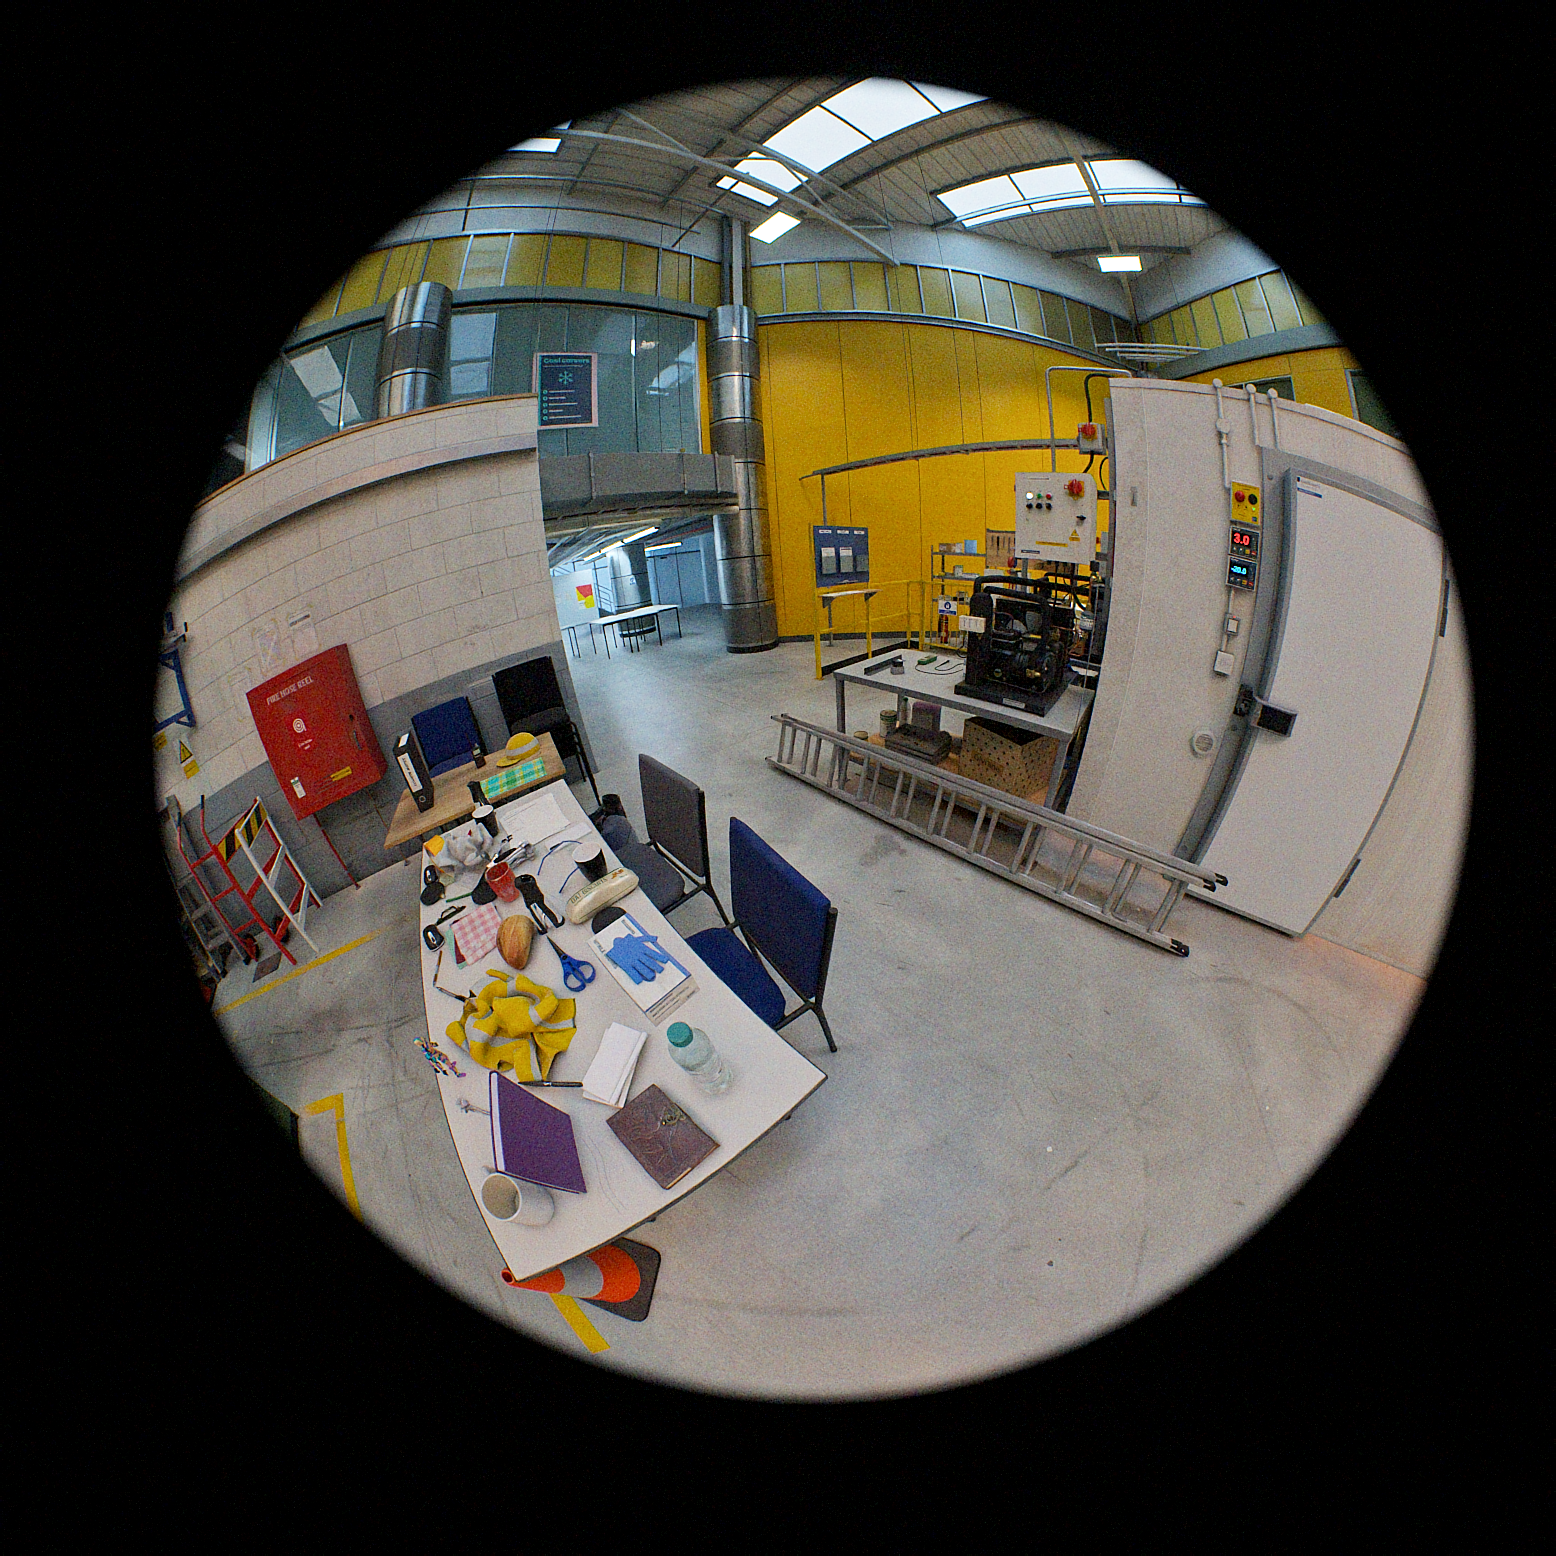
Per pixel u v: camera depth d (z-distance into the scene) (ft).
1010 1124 2.545
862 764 8.248
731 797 8.560
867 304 13.468
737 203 8.271
